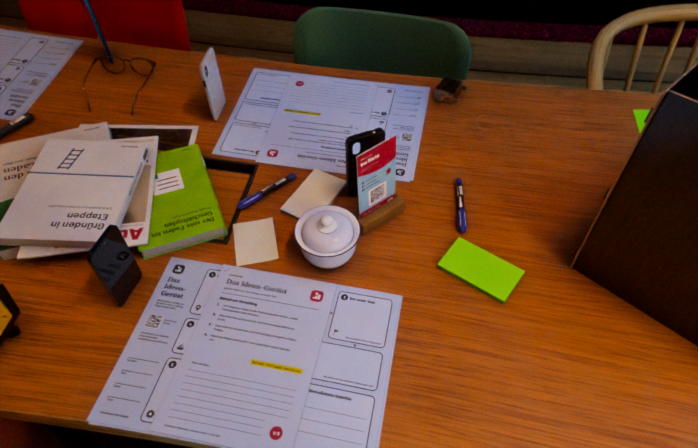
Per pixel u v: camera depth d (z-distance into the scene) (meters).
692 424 0.860
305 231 1.001
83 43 1.482
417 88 1.347
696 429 0.855
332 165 1.199
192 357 0.937
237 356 0.935
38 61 1.436
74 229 1.046
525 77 2.543
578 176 1.160
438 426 0.860
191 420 0.875
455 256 1.036
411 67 1.515
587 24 2.239
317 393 0.894
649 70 2.449
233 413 0.879
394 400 0.885
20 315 1.001
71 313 0.999
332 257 0.993
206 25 2.690
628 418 0.865
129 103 1.339
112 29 1.657
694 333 0.920
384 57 1.525
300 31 1.501
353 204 1.133
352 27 1.497
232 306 0.993
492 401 0.881
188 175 1.154
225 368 0.923
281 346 0.943
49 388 0.919
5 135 1.272
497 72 2.572
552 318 0.965
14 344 0.968
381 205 1.092
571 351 0.929
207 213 1.092
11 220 1.063
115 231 0.934
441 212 1.113
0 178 1.161
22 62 1.434
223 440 0.855
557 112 1.279
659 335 0.944
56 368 0.939
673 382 0.897
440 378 0.905
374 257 1.051
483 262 1.026
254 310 0.987
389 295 0.999
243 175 1.190
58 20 1.643
